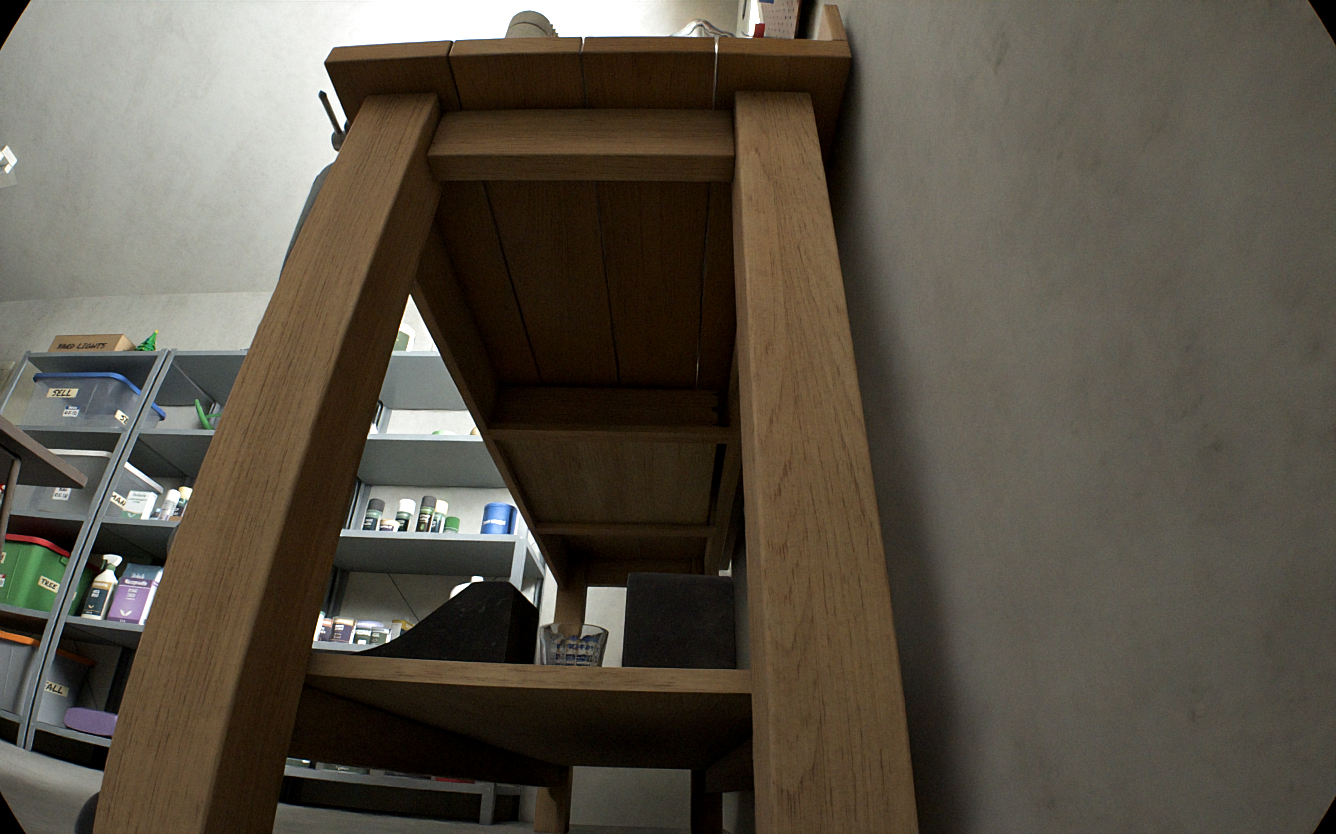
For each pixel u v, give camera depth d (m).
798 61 0.709
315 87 2.573
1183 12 0.225
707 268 0.997
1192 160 0.231
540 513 1.602
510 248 0.969
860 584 0.444
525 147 0.728
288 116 2.688
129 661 2.580
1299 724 0.173
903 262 0.577
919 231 0.538
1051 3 0.324
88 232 3.233
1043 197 0.345
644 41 0.716
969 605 0.432
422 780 1.994
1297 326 0.185
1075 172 0.313
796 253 0.605
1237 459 0.212
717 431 1.198
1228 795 0.199
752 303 0.574
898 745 0.391
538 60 0.714
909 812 0.371
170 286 3.636
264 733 0.434
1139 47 0.256
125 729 0.388
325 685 0.547
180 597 0.436
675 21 2.353
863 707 0.403
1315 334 0.178
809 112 0.719
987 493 0.412
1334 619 0.165
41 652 2.146
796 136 0.696
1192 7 0.220
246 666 0.418
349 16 2.316
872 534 0.463
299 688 0.484
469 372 1.089
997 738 0.381
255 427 0.509
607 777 2.418
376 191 0.654
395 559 2.638
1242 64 0.198
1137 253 0.268
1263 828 0.178
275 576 0.457
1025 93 0.359
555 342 1.165
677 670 0.501
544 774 1.613
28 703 2.041
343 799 2.357
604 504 1.546
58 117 2.584
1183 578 0.237
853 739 0.394
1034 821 0.330
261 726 0.431
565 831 1.758
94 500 2.480
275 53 2.429
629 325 1.119
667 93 0.749
